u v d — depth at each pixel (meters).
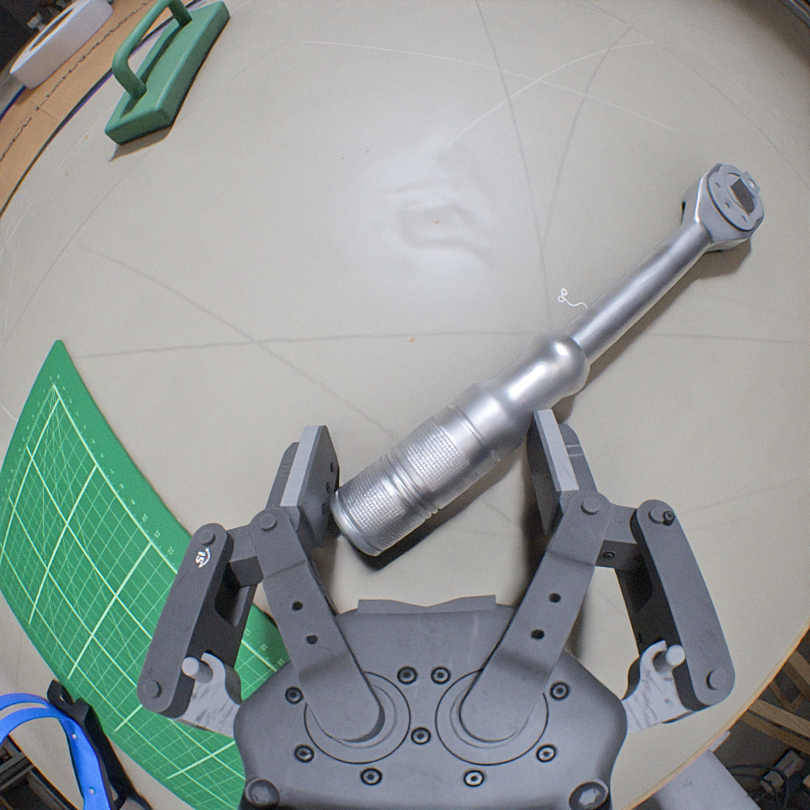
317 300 0.158
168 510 0.155
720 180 0.126
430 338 0.154
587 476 0.108
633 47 0.157
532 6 0.164
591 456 0.147
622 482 0.145
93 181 0.175
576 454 0.116
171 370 0.161
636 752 0.133
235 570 0.101
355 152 0.161
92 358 0.165
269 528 0.100
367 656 0.073
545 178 0.155
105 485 0.157
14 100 0.216
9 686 0.162
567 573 0.076
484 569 0.147
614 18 0.160
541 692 0.055
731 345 0.145
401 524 0.126
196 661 0.070
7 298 0.177
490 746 0.053
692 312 0.147
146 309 0.164
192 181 0.167
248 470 0.156
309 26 0.172
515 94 0.159
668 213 0.150
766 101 0.148
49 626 0.156
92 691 0.152
